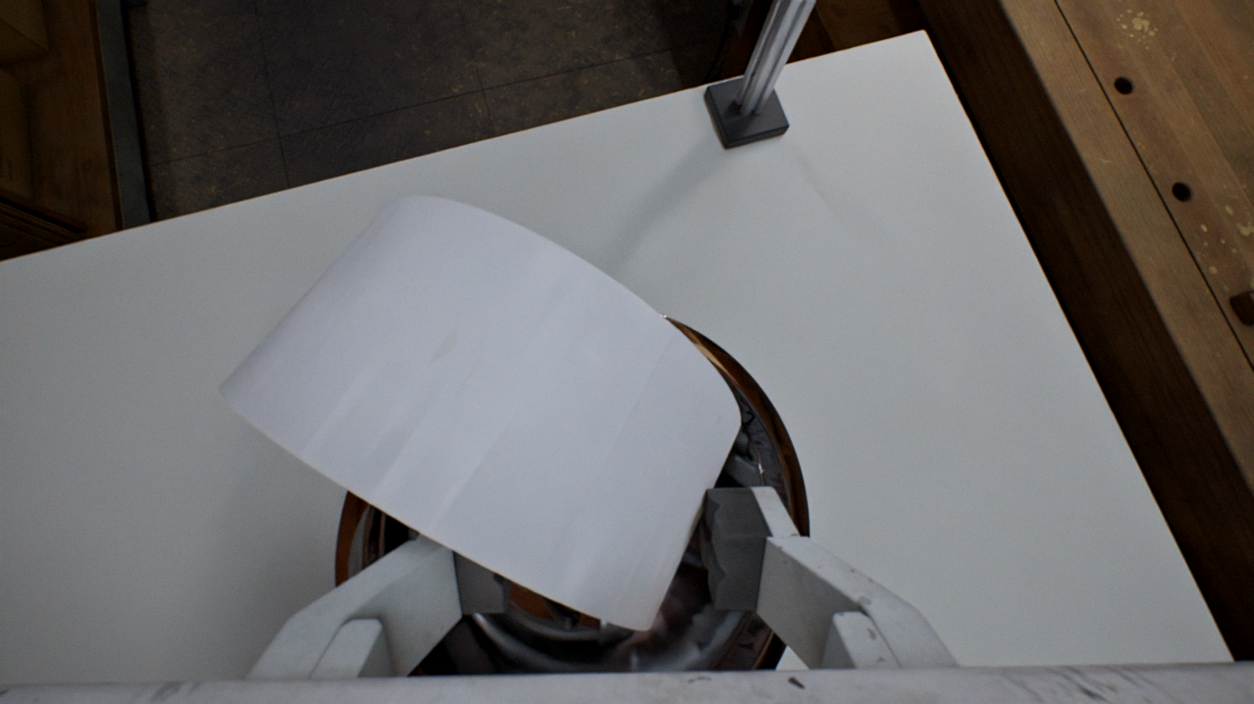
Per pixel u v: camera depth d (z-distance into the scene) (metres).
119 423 0.355
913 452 0.377
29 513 0.341
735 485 0.310
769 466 0.272
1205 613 0.363
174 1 1.429
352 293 0.079
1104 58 0.469
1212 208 0.442
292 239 0.387
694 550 0.330
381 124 1.383
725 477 0.318
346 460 0.064
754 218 0.409
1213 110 0.463
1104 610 0.360
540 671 0.282
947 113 0.437
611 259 0.396
